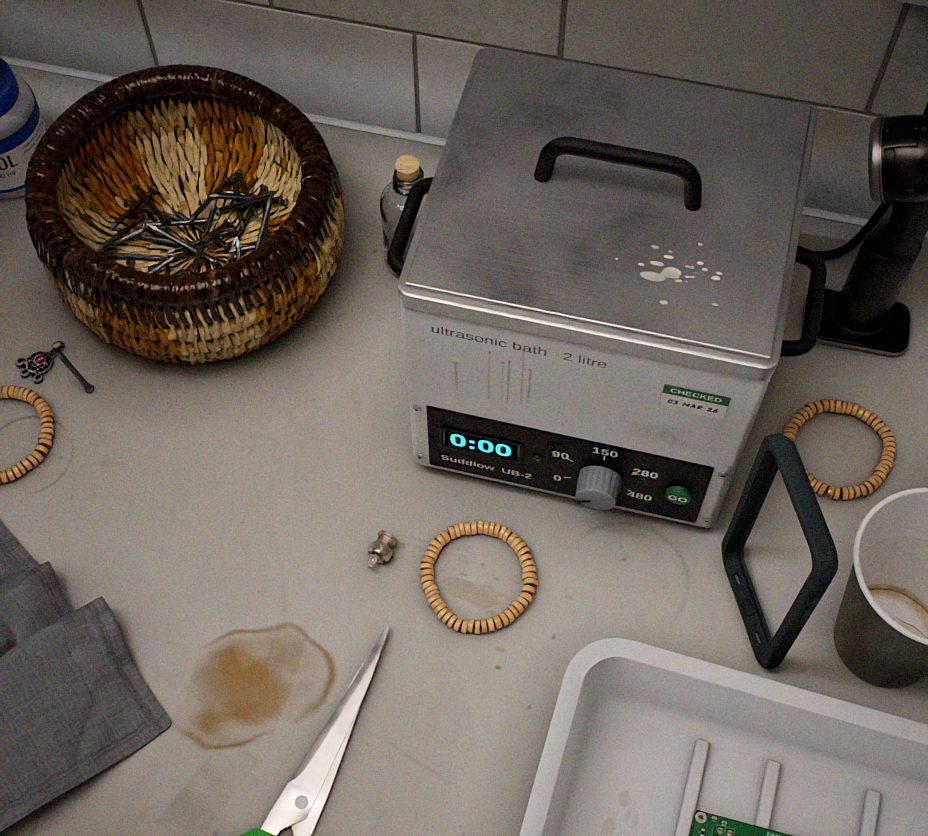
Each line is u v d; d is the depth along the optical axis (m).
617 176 0.683
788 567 0.786
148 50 0.950
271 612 0.773
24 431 0.836
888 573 0.756
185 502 0.810
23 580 0.753
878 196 0.727
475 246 0.660
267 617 0.771
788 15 0.781
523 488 0.813
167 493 0.813
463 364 0.695
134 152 0.905
